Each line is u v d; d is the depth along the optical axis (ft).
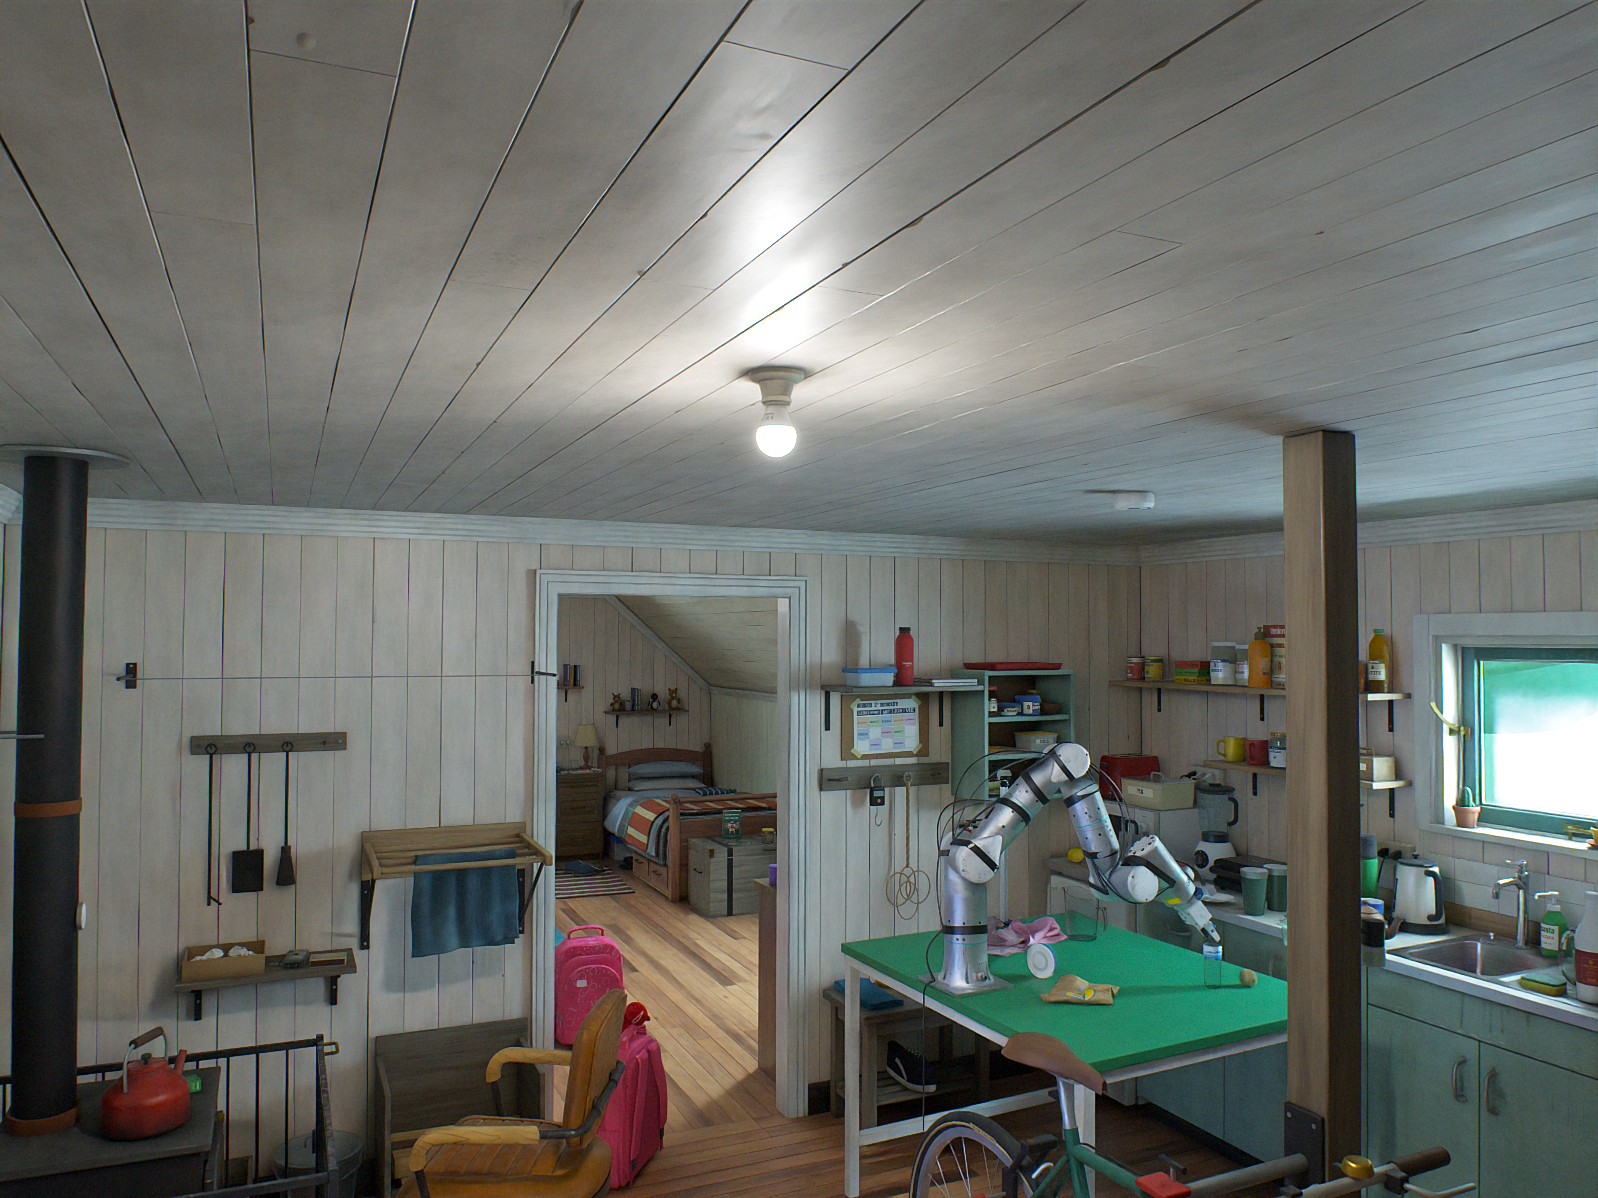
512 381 6.000
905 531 14.531
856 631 14.809
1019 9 2.407
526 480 9.836
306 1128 11.882
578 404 6.602
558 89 2.776
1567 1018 9.294
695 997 18.935
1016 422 7.107
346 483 10.065
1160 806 14.813
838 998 14.004
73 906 8.311
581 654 31.860
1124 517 12.706
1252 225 3.675
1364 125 2.935
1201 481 9.737
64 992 8.216
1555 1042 9.462
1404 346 5.174
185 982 10.827
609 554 13.463
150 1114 8.021
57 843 8.201
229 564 11.759
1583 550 11.013
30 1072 8.066
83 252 3.939
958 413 6.832
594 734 31.345
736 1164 12.900
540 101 2.840
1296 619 7.398
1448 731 12.380
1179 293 4.411
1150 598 16.621
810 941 14.397
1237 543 14.947
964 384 6.035
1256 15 2.417
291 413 6.871
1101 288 4.361
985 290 4.388
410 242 3.869
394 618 12.428
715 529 13.864
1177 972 11.111
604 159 3.190
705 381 5.988
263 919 11.782
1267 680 13.920
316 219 3.648
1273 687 13.999
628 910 24.940
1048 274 4.190
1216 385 6.025
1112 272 4.163
